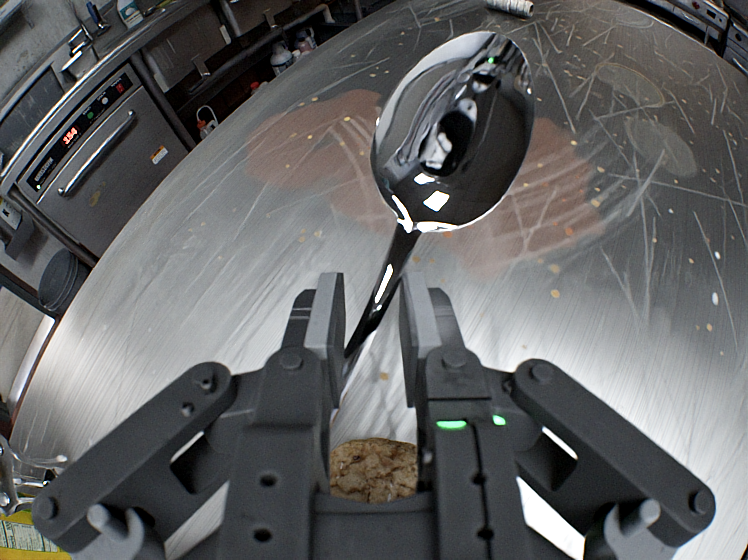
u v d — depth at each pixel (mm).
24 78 797
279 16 1930
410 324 85
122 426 53
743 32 506
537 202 230
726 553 72
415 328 84
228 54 1818
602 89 282
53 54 866
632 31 355
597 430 52
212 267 255
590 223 215
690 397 145
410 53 353
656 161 229
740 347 144
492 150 102
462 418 59
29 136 673
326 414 78
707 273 176
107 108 919
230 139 331
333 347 80
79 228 1038
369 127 295
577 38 341
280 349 76
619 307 185
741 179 200
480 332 197
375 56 361
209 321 233
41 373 245
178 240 277
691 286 176
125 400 216
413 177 112
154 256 275
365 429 184
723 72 294
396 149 106
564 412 58
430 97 97
